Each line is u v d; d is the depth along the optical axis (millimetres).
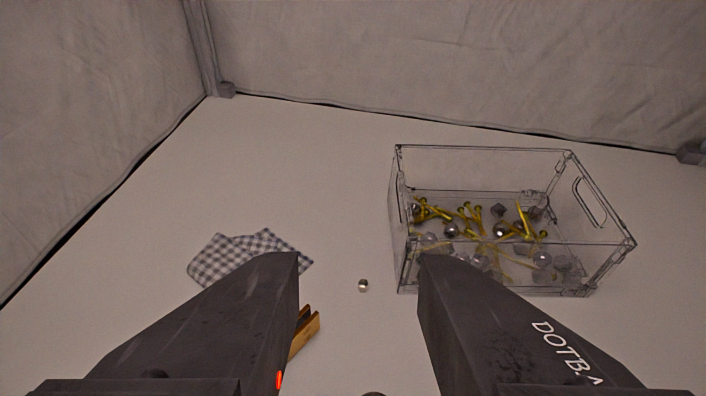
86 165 571
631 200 663
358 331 469
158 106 705
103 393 62
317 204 625
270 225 588
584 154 756
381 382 427
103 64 574
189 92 800
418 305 139
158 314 475
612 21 632
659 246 589
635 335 480
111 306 480
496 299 106
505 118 790
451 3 659
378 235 582
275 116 810
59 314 470
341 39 744
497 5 645
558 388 65
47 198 521
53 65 490
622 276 545
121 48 600
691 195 679
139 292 496
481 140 776
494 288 112
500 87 748
